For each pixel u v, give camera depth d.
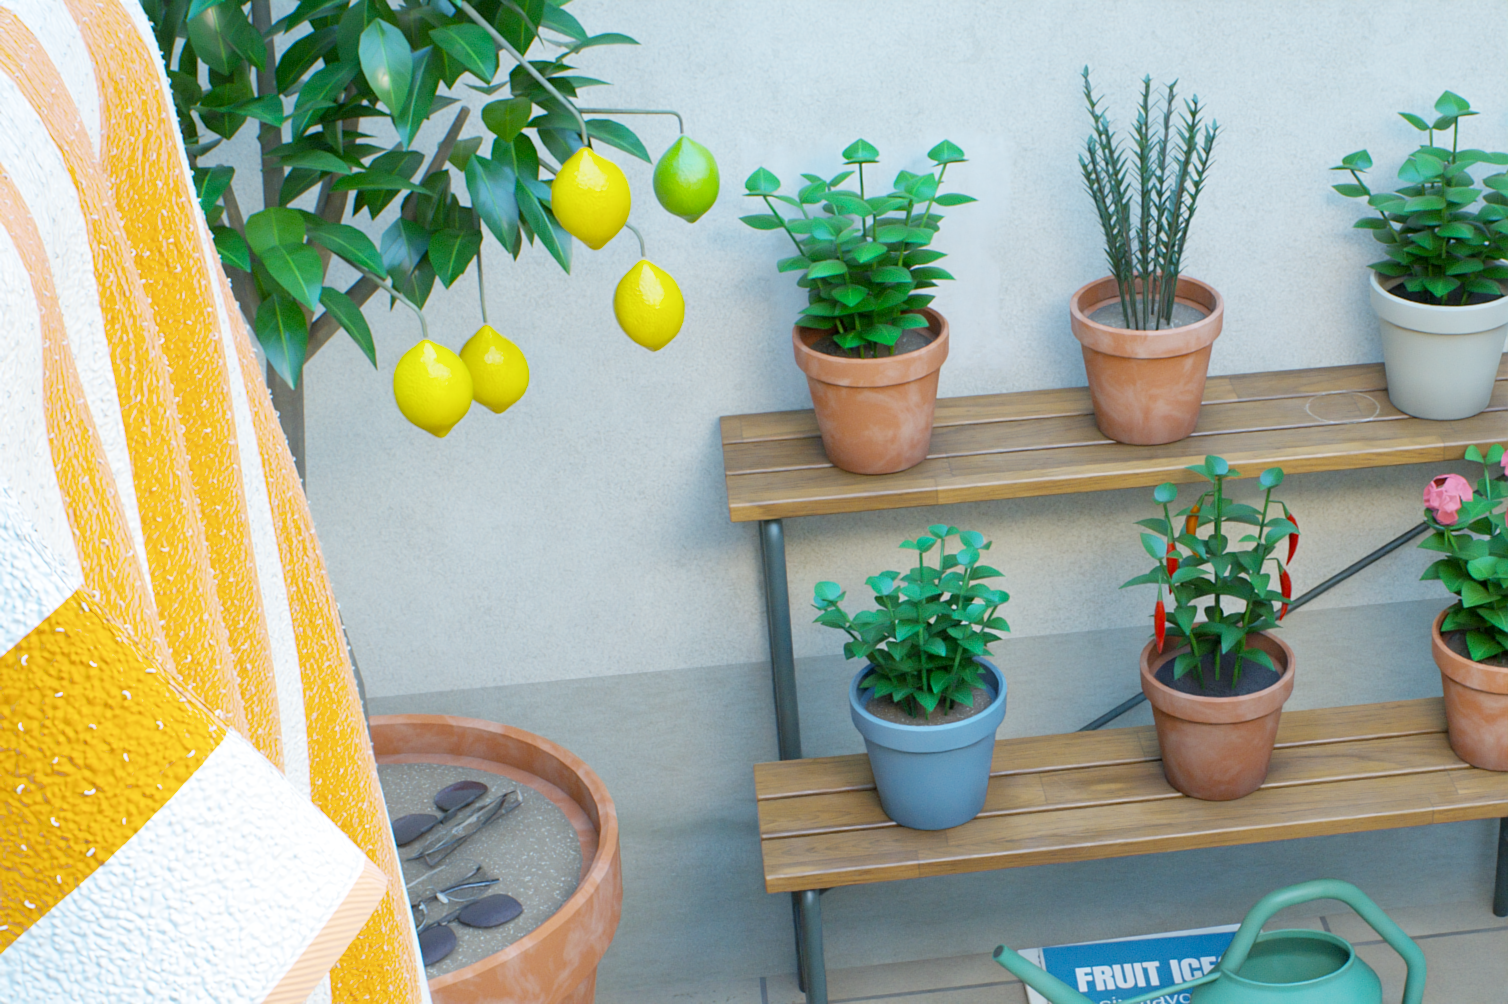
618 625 2.878
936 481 2.626
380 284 1.995
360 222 2.604
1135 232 2.739
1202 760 2.623
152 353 0.958
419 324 2.668
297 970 0.798
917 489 2.614
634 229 2.164
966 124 2.651
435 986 2.440
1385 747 2.736
